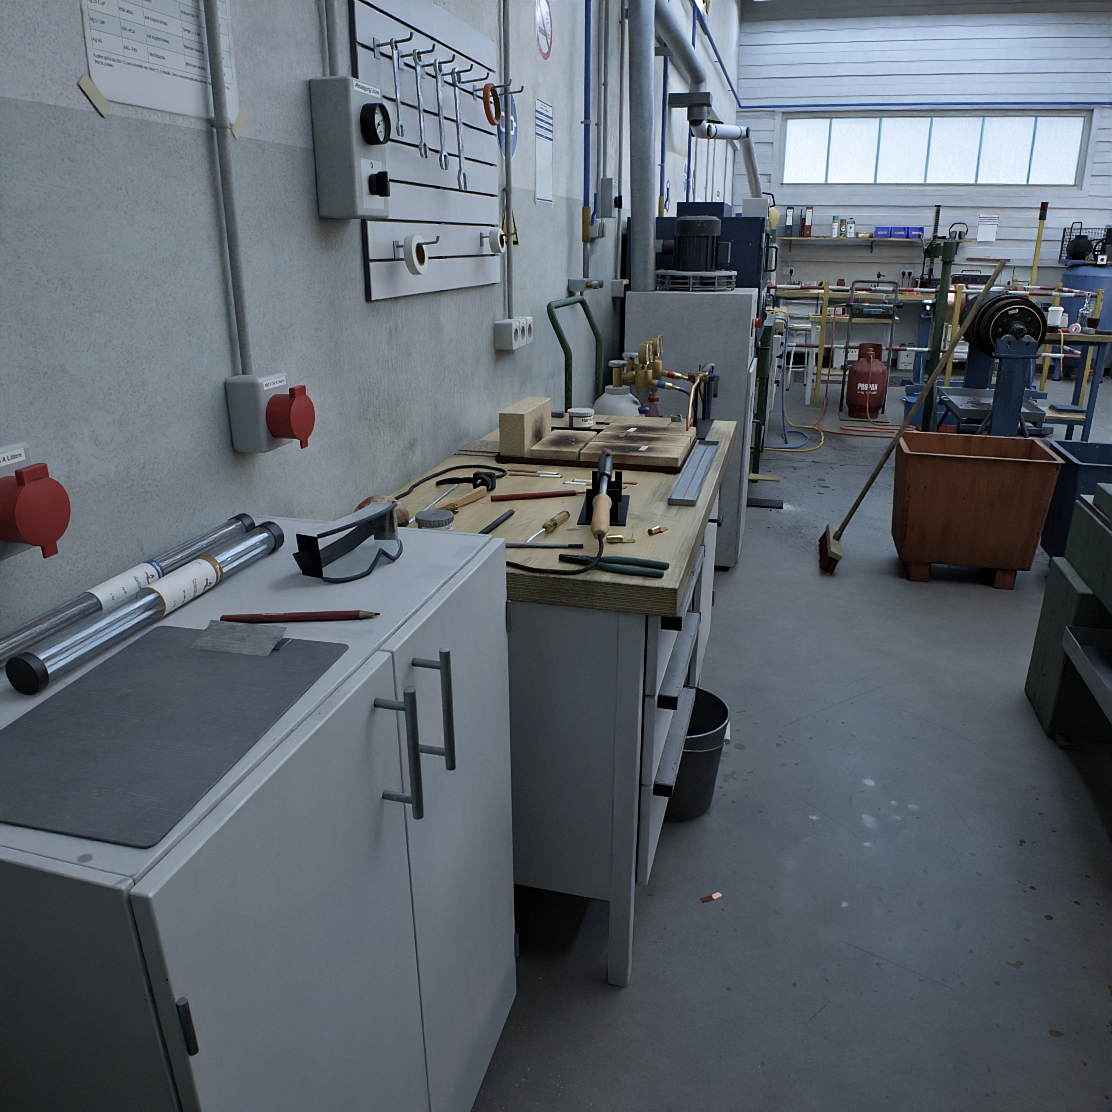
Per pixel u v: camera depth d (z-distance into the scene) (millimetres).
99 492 1049
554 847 1588
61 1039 640
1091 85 8571
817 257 9826
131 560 1113
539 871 1616
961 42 8766
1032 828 2090
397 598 1023
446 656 933
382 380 1768
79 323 992
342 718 801
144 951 577
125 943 576
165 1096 628
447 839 1110
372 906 901
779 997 1625
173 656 872
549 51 2653
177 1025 596
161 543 1167
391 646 909
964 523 3489
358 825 853
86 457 1023
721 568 3776
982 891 1887
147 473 1128
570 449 2035
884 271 9690
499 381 2484
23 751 705
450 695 951
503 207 2382
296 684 817
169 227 1122
